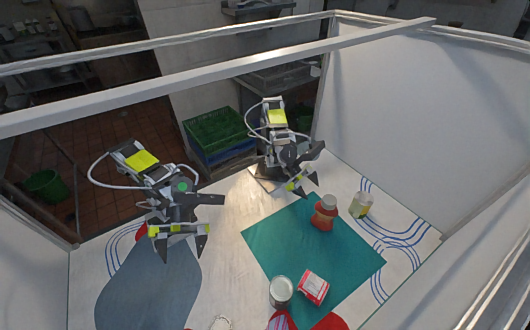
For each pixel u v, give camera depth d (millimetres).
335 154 1188
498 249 259
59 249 775
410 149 818
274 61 394
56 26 3338
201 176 2193
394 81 771
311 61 2133
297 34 2209
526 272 133
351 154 1087
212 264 775
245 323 643
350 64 894
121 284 731
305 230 864
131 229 886
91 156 2474
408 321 304
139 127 2897
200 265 773
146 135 2754
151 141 2656
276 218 908
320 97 1105
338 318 646
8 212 621
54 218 1307
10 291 520
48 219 1278
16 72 469
